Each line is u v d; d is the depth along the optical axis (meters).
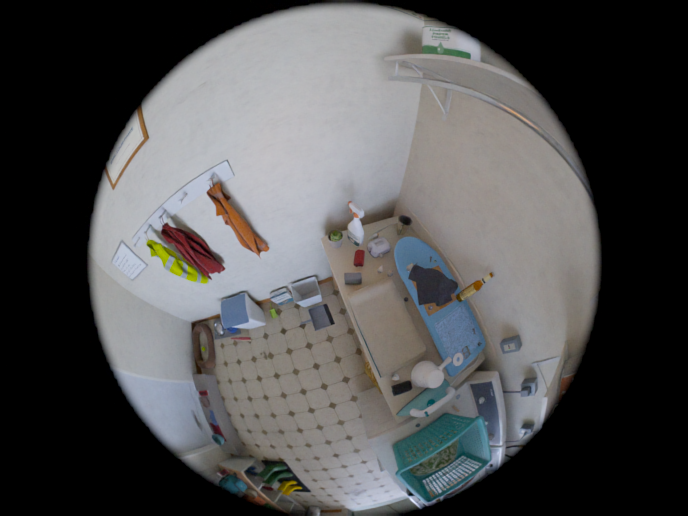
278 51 0.143
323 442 0.856
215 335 1.404
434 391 0.461
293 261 1.244
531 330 0.273
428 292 0.666
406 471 0.192
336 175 0.757
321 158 0.645
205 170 0.424
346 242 0.946
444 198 0.664
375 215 1.148
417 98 0.442
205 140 0.323
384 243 0.872
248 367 1.268
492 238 0.463
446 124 0.422
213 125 0.295
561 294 0.136
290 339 1.467
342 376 1.278
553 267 0.181
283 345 1.430
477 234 0.540
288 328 1.527
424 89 0.375
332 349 1.422
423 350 0.593
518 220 0.313
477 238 0.546
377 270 0.831
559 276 0.151
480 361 0.536
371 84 0.370
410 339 0.623
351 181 0.822
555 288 0.170
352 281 0.776
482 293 0.577
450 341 0.554
